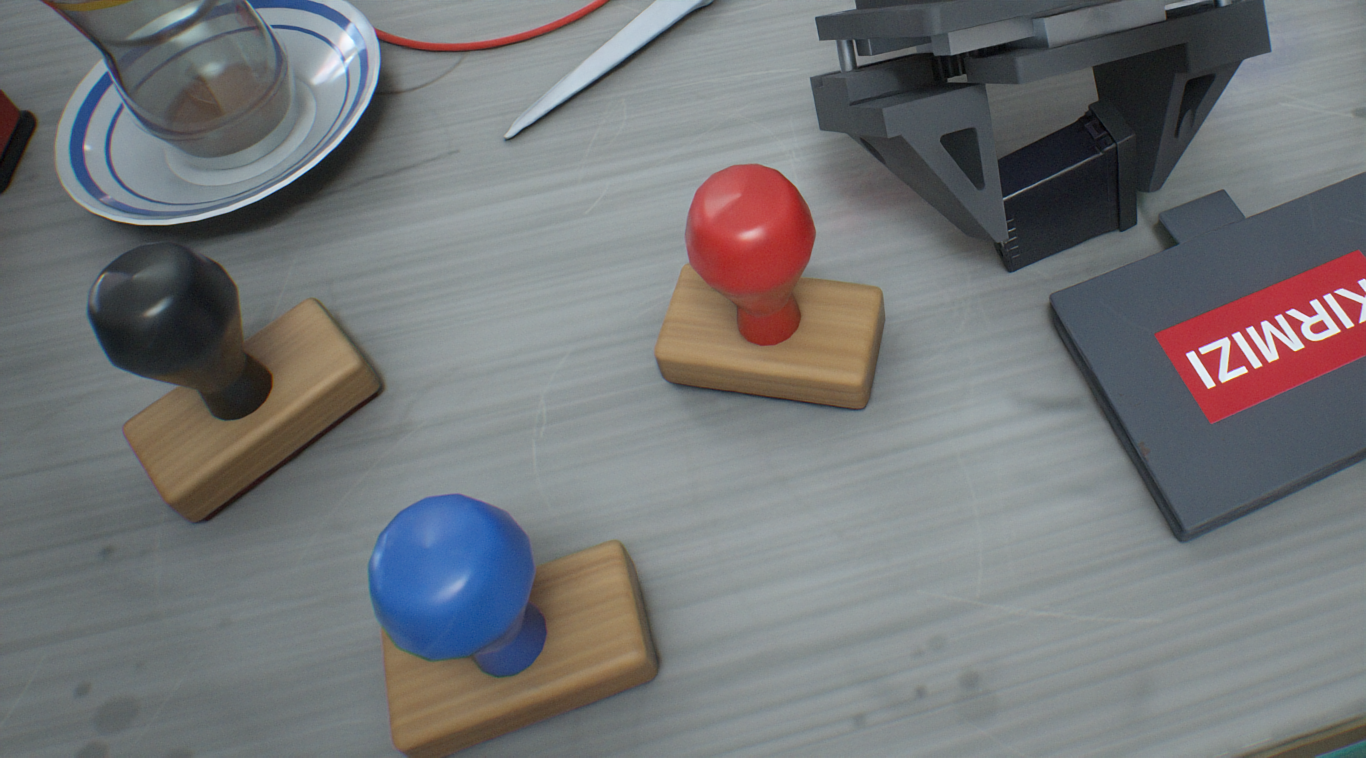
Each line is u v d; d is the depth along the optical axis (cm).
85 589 30.6
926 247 37.5
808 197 38.9
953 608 30.0
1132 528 31.3
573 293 36.6
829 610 30.1
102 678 29.0
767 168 30.0
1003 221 33.3
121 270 28.1
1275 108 41.0
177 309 27.7
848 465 32.7
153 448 31.0
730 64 43.0
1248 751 27.7
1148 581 30.3
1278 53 42.7
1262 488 30.5
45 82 43.3
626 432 33.5
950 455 32.8
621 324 35.9
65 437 33.6
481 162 40.2
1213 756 27.6
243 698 28.7
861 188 39.1
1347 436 31.3
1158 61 34.1
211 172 39.7
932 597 30.2
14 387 34.7
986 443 33.0
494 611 23.6
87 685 28.9
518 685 26.9
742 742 28.0
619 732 28.2
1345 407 31.9
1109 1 32.6
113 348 27.7
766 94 42.0
